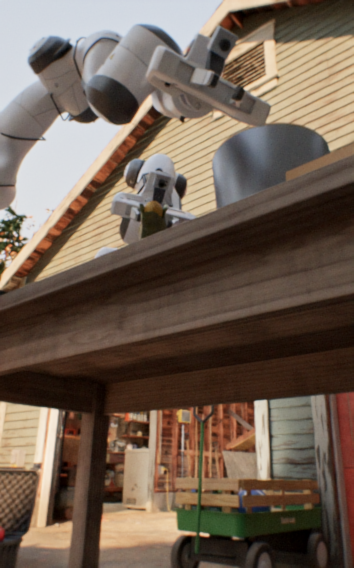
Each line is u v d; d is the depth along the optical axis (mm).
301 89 3953
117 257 728
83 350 808
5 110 1172
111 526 4741
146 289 750
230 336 1054
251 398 1252
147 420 10621
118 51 814
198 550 2179
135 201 1087
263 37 4422
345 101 3629
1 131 1159
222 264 662
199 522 2228
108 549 3285
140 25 810
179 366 1350
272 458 3143
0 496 2780
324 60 3887
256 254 629
